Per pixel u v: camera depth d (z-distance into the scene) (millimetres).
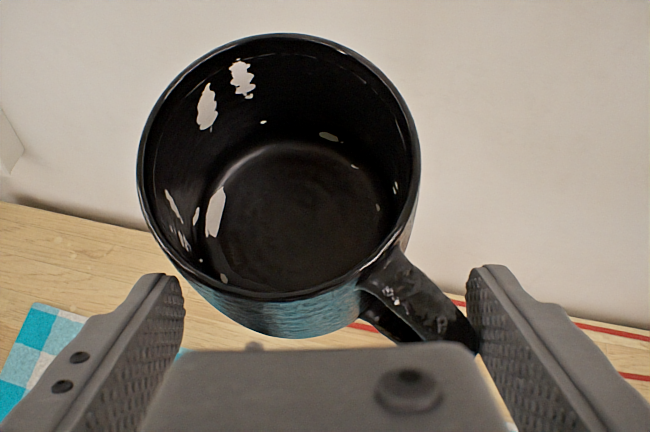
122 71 445
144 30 403
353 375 50
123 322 133
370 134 212
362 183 242
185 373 51
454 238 548
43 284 591
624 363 557
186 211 220
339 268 233
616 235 486
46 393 103
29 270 599
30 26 419
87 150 554
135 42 415
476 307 162
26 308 574
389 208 234
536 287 592
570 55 342
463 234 538
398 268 153
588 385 100
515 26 335
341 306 172
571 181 441
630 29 314
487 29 342
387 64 385
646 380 545
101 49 428
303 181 243
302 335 212
